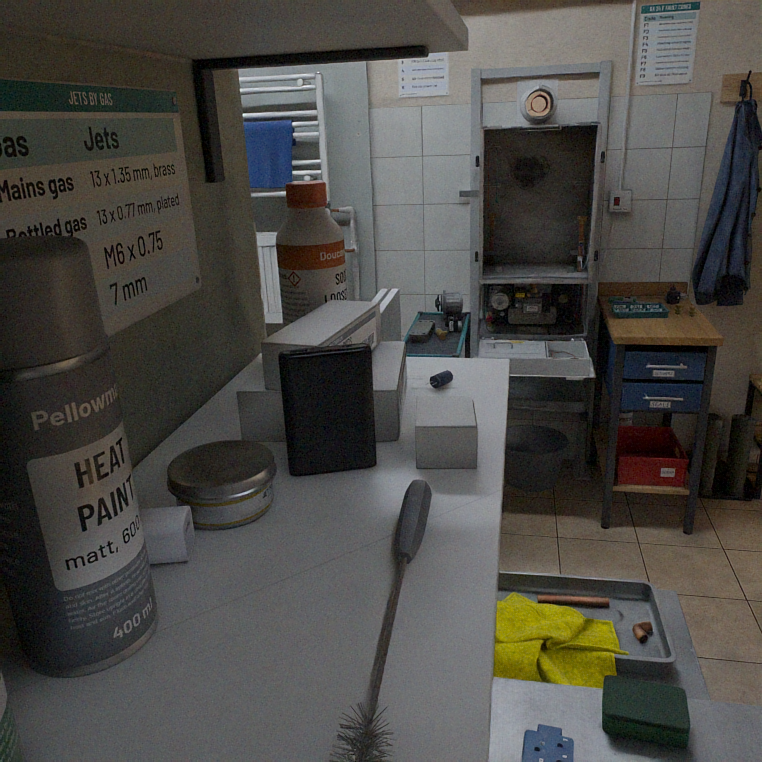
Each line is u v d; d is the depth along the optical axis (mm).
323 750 288
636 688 851
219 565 413
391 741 291
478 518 450
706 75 2670
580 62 2737
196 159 638
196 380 651
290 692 318
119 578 331
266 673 330
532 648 1051
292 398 490
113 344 515
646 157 2804
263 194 3013
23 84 409
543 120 2823
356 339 602
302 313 694
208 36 470
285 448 560
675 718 807
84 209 470
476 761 280
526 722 850
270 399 559
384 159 3004
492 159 2793
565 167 2751
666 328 2528
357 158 2995
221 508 443
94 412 305
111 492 319
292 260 677
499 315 2783
